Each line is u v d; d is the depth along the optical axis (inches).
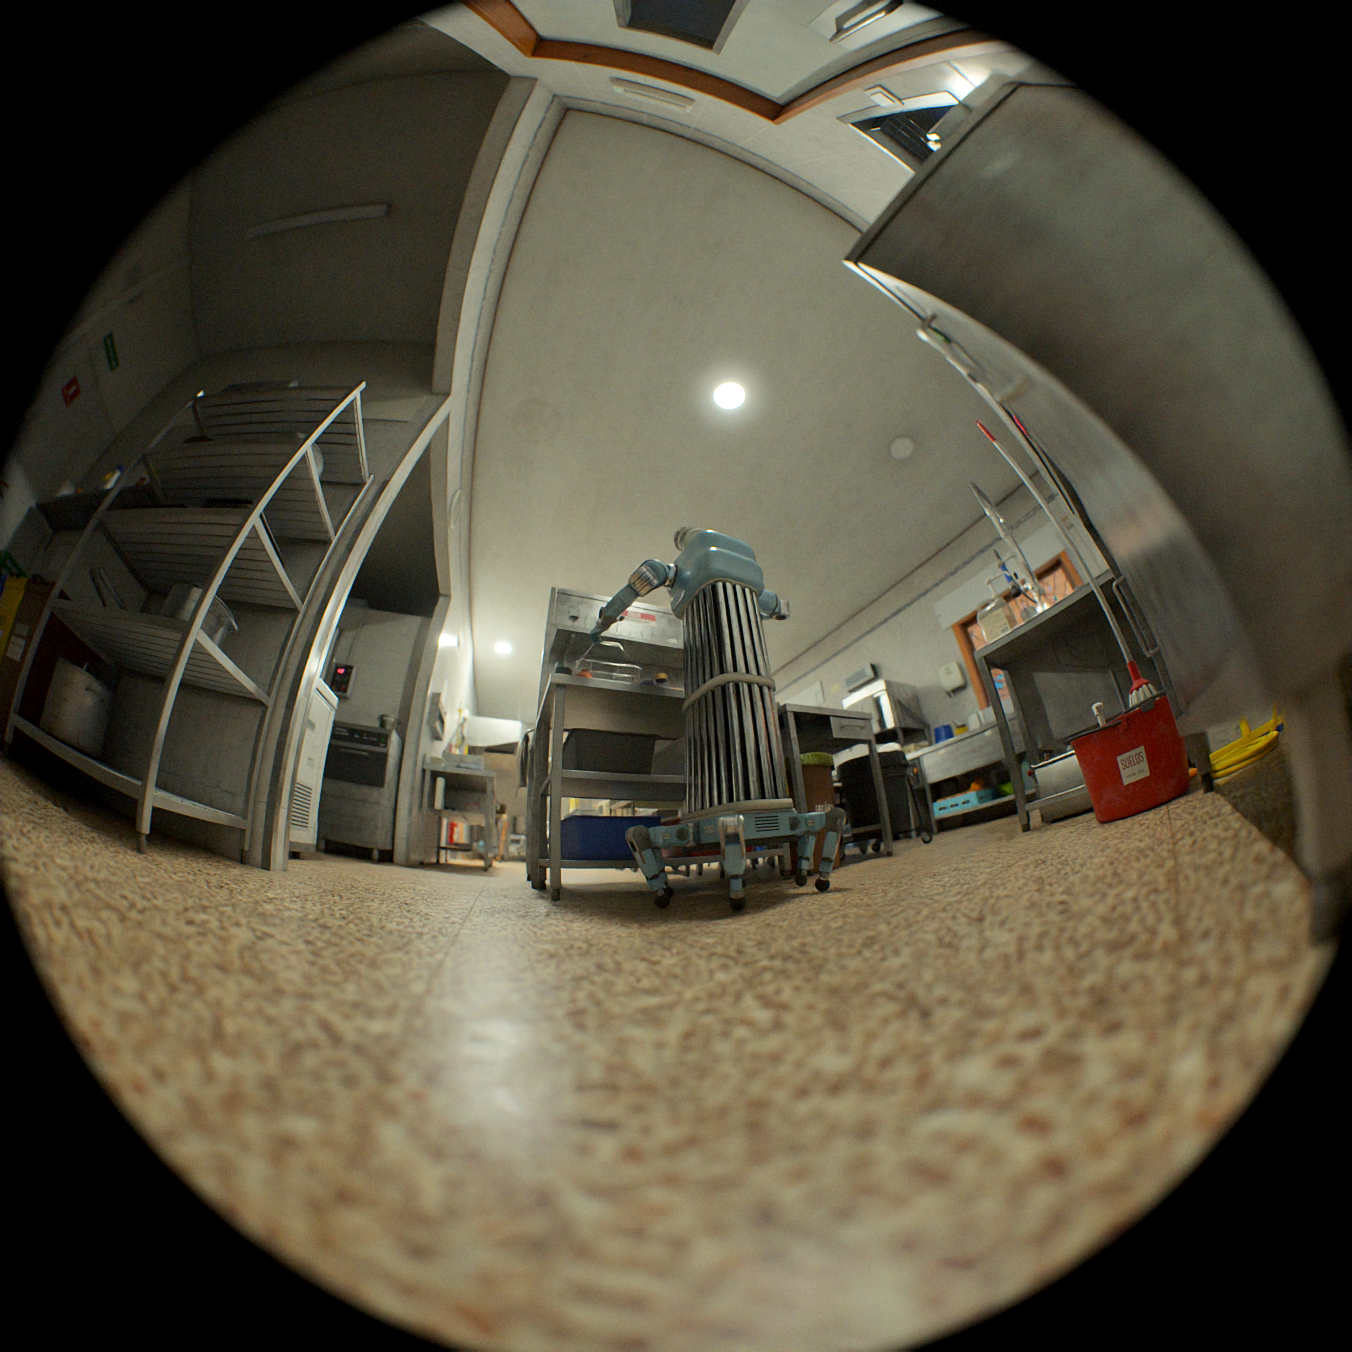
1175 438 3.14
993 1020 5.94
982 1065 4.32
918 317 15.48
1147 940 4.69
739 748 46.45
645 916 36.19
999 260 5.96
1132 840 14.94
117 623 11.94
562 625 80.88
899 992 10.11
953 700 154.83
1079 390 5.37
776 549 168.91
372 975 10.75
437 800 114.16
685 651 60.60
